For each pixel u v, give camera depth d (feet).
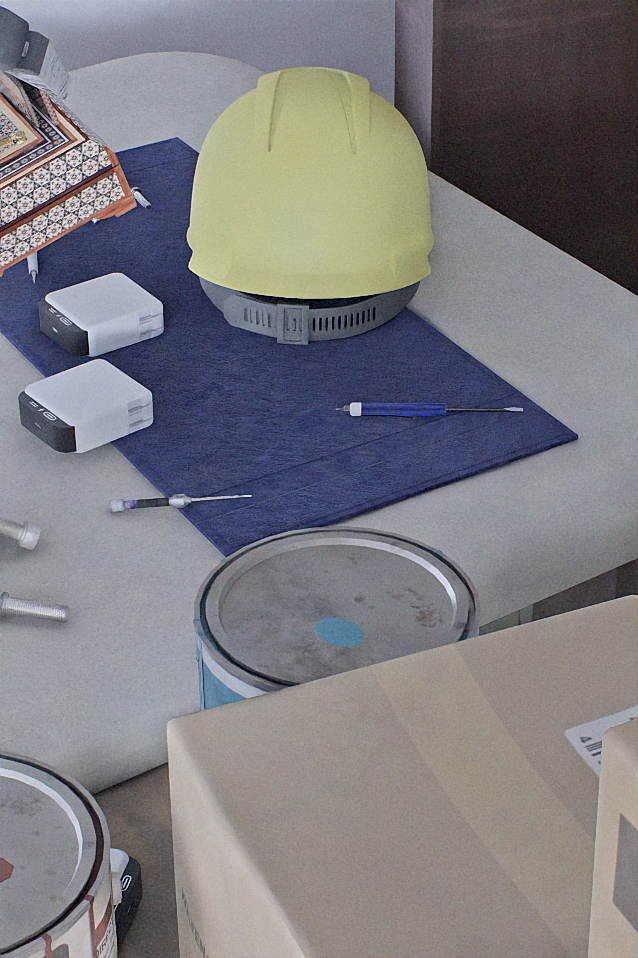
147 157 6.913
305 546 4.492
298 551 4.480
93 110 7.218
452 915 3.410
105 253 6.370
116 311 5.885
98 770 4.730
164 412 5.631
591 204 7.644
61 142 5.152
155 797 4.790
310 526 5.195
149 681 4.760
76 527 5.243
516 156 7.486
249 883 3.481
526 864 3.520
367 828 3.592
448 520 5.244
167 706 4.753
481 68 7.287
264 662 4.176
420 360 5.839
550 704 3.845
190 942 3.872
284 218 5.792
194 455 5.459
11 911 3.627
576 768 3.719
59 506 5.317
